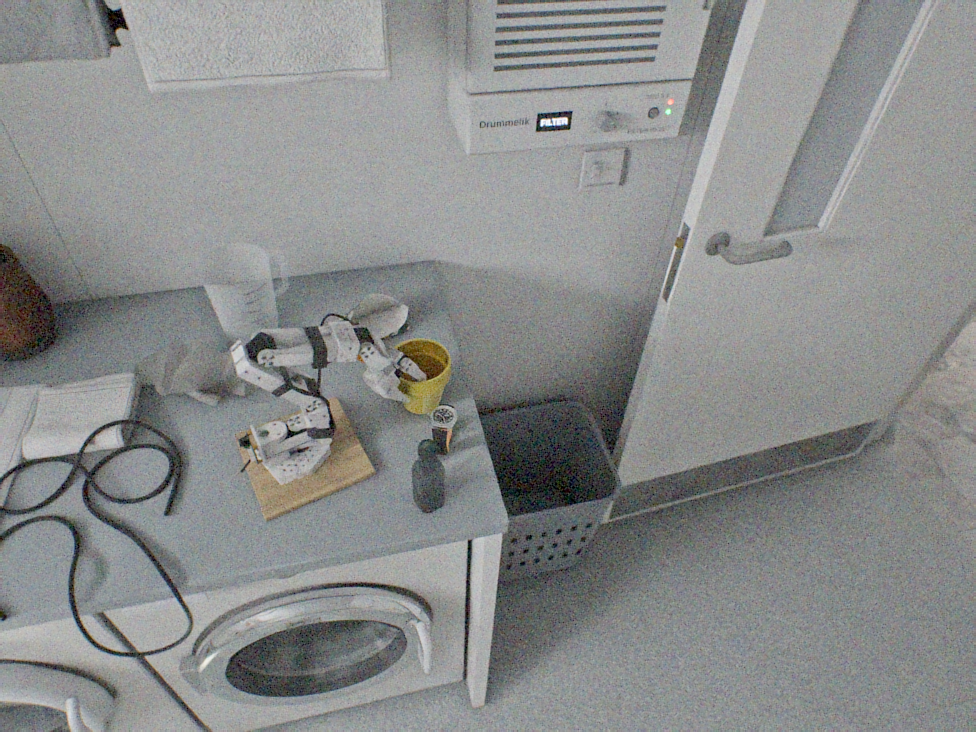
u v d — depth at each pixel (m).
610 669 1.678
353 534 0.929
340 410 1.073
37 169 1.068
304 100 1.091
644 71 1.019
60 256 1.184
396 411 1.090
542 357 1.691
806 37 0.998
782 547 1.942
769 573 1.882
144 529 0.922
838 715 1.623
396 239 1.329
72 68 0.978
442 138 1.198
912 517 2.031
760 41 0.978
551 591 1.819
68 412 1.036
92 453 1.008
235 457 1.013
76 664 1.115
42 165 1.065
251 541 0.915
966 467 2.174
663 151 1.331
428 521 0.948
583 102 1.032
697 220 1.198
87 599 0.849
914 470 2.158
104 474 0.982
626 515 1.973
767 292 1.414
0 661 1.067
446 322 1.248
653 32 0.978
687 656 1.709
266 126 1.107
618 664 1.688
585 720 1.592
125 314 1.230
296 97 1.085
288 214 1.233
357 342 0.877
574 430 1.829
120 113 1.038
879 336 1.689
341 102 1.108
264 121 1.100
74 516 0.932
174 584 0.867
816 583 1.866
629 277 1.561
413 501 0.970
